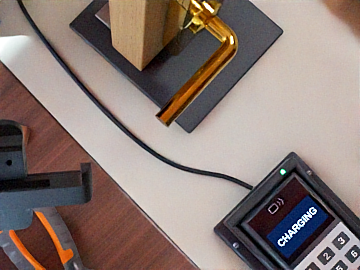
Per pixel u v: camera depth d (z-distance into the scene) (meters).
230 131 0.777
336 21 0.807
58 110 0.766
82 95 0.771
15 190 0.336
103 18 0.770
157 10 0.602
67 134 0.763
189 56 0.775
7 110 0.762
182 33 0.656
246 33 0.784
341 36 0.805
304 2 0.808
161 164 0.766
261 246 0.731
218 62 0.671
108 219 0.752
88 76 0.775
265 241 0.722
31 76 0.770
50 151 0.759
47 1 0.785
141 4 0.558
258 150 0.776
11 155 0.325
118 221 0.752
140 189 0.760
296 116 0.786
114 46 0.761
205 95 0.769
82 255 0.744
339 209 0.742
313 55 0.799
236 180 0.762
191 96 0.666
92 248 0.746
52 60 0.774
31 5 0.783
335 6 0.810
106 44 0.770
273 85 0.789
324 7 0.809
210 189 0.765
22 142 0.331
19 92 0.766
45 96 0.768
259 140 0.778
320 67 0.797
